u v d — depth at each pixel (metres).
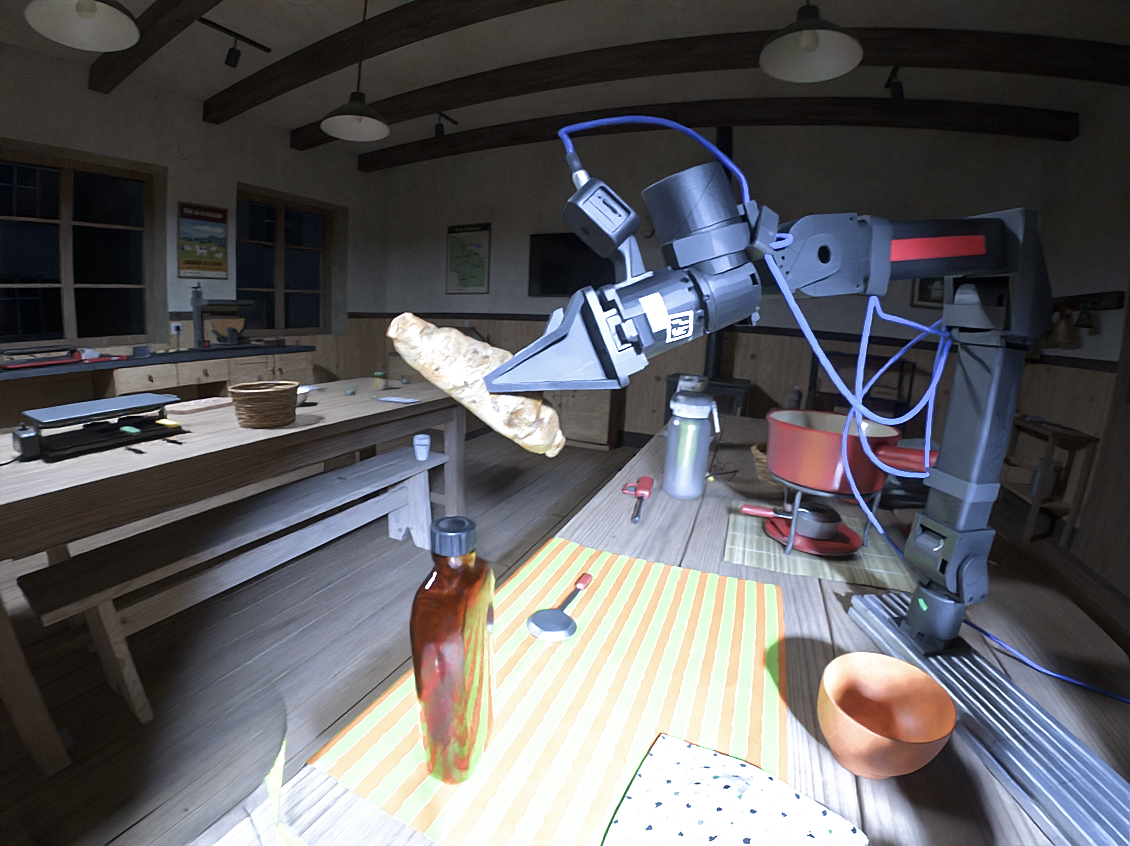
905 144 2.943
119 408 1.109
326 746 0.338
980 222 0.317
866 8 1.770
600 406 4.053
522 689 0.429
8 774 0.731
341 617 1.641
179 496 1.135
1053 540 2.242
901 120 2.565
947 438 0.403
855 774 0.312
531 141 3.791
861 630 0.509
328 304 4.783
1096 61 1.440
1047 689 0.362
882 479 0.648
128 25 0.974
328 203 4.297
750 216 0.303
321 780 0.306
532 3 1.902
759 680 0.437
